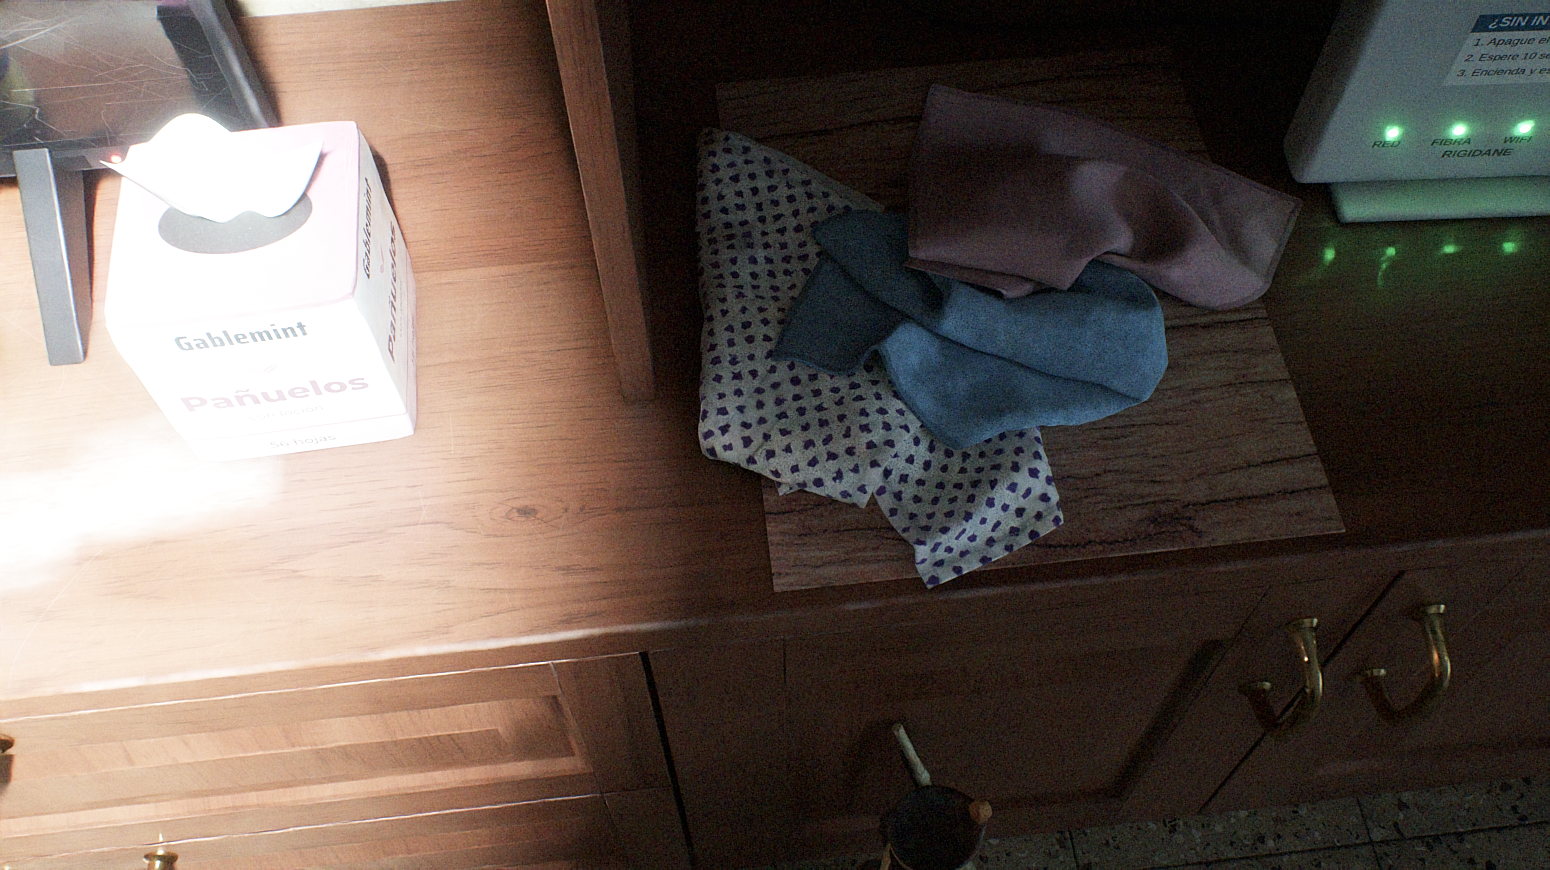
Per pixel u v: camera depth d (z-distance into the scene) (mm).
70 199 772
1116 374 738
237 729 758
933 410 726
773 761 884
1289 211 825
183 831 869
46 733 715
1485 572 752
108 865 909
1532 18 719
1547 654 883
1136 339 741
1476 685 920
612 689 751
